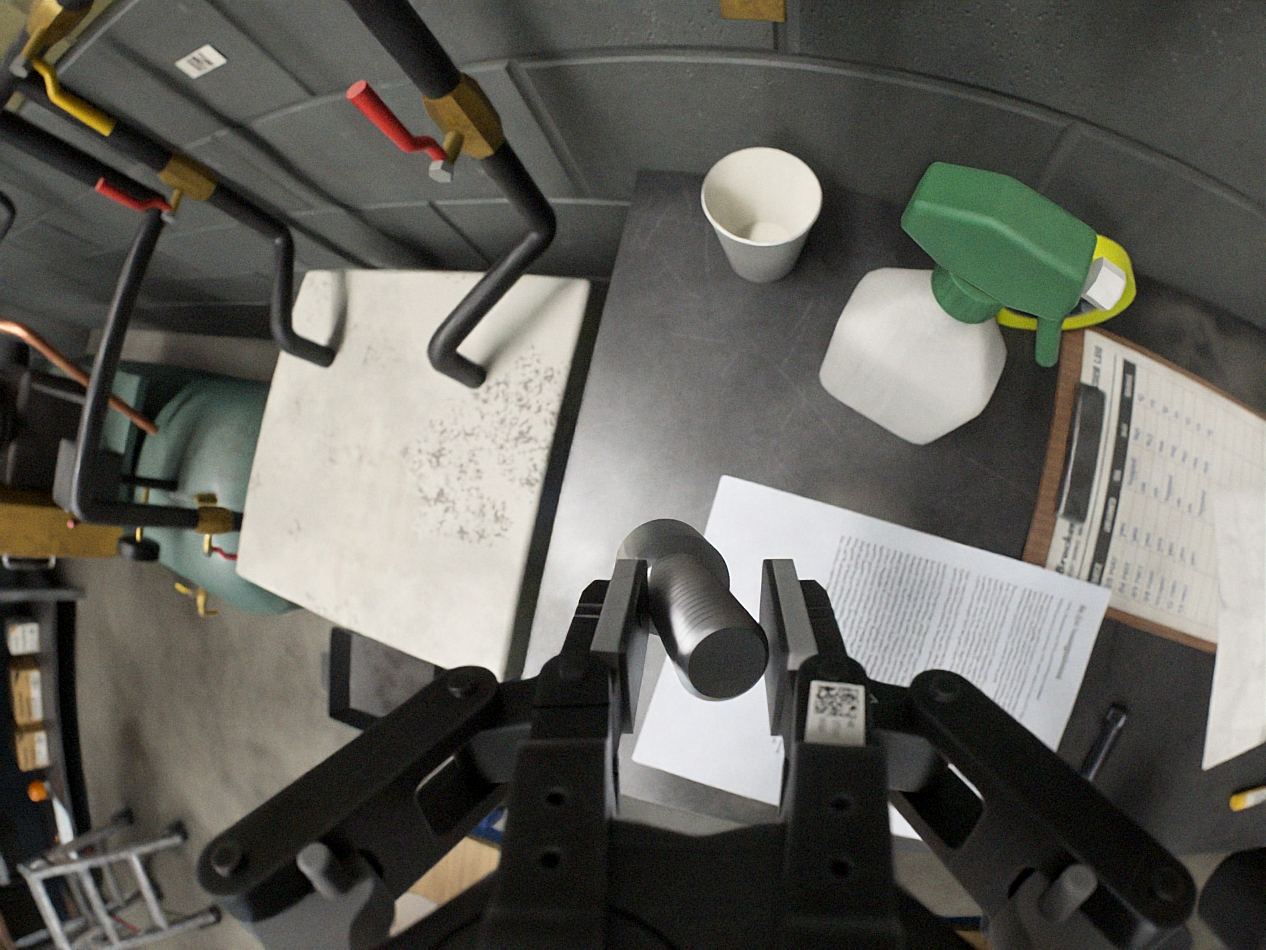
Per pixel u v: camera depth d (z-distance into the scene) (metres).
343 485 0.578
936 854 0.068
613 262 0.666
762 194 0.379
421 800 0.084
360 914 0.053
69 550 0.760
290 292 0.534
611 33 0.287
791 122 0.341
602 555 0.418
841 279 0.396
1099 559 0.321
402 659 1.397
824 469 0.386
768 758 0.371
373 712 1.405
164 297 1.213
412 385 0.568
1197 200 0.222
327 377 0.601
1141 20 0.133
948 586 0.355
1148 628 0.303
